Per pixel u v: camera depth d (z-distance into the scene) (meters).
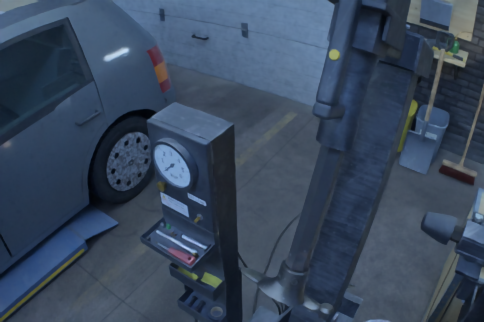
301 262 0.826
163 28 4.382
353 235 1.116
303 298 0.854
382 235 2.512
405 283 2.198
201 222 0.932
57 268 2.236
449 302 1.491
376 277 2.252
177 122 0.843
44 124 1.992
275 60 3.757
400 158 3.054
